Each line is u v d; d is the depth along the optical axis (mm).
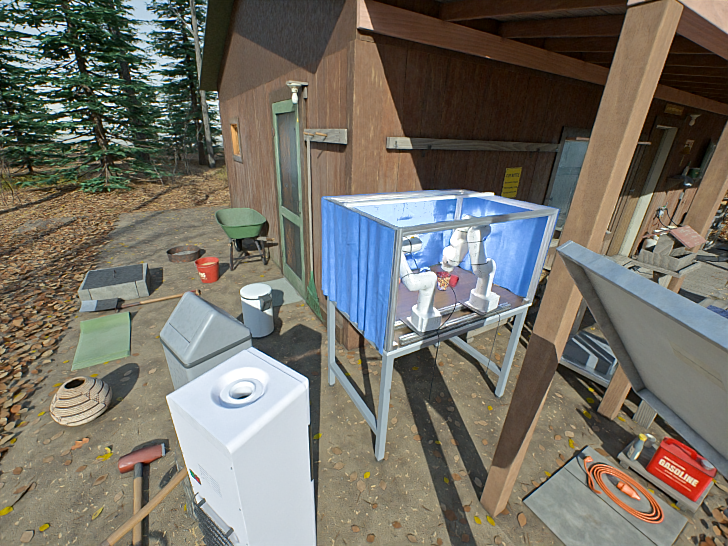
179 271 4058
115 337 2721
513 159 2869
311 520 1243
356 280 1568
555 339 1097
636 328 650
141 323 2945
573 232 985
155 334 2796
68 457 1721
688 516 1545
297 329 2947
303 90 2523
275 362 1061
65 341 2655
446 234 2405
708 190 1505
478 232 1575
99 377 2288
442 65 2152
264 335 2806
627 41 791
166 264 4253
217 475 880
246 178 5140
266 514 963
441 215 2302
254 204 4948
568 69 2747
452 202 2306
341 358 2586
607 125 860
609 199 914
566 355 2474
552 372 1191
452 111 2333
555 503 1582
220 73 5543
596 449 1878
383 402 1578
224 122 6032
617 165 865
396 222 2102
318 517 1500
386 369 1493
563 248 683
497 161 2773
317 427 1967
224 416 848
